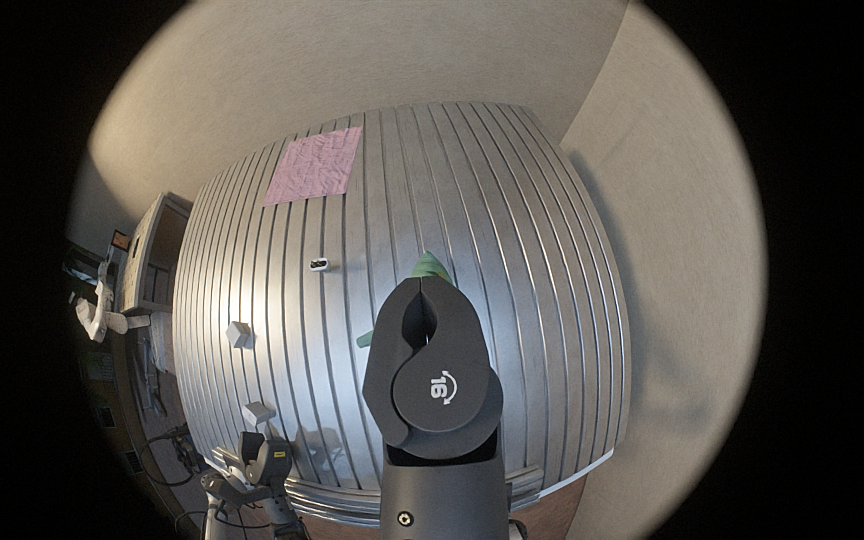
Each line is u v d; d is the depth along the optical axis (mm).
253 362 332
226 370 325
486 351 93
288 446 252
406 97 667
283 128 654
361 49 410
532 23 257
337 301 361
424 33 374
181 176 547
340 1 190
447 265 368
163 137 271
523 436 272
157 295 1196
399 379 87
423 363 93
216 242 423
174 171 483
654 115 221
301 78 456
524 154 439
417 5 252
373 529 612
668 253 384
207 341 345
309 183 441
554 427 268
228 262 401
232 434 274
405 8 263
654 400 357
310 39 307
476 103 511
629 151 458
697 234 209
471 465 57
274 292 371
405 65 511
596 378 285
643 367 498
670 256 374
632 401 510
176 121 270
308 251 391
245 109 467
